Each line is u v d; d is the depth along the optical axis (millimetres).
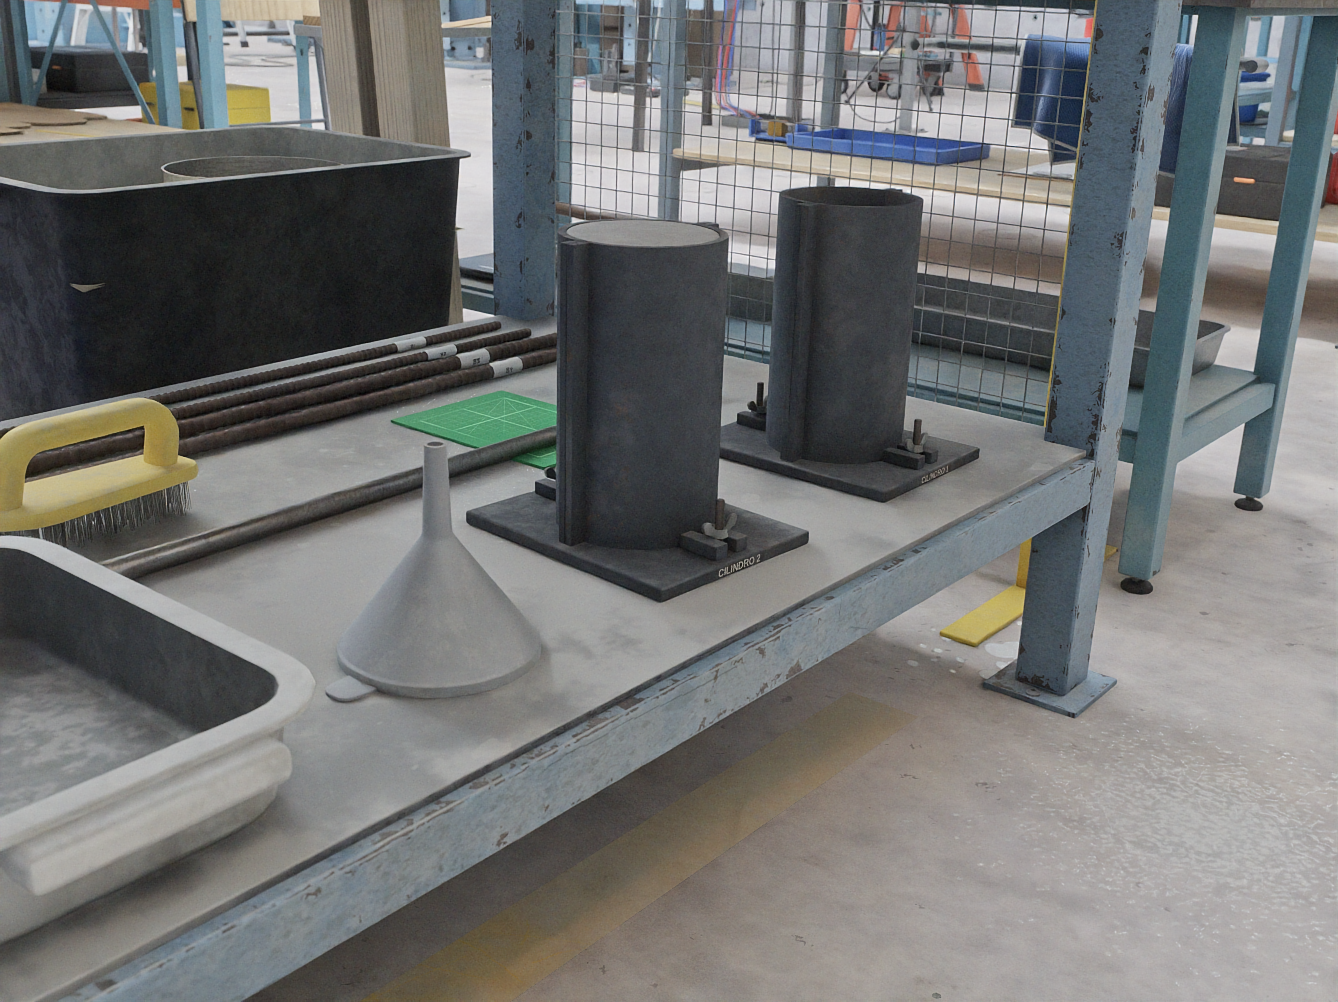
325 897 649
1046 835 1116
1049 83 1905
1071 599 1288
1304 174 1680
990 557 1119
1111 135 1165
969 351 1816
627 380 936
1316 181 1675
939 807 1149
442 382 1349
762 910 1016
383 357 1462
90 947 586
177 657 734
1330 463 2012
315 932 649
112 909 609
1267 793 1183
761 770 1193
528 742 751
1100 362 1218
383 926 986
